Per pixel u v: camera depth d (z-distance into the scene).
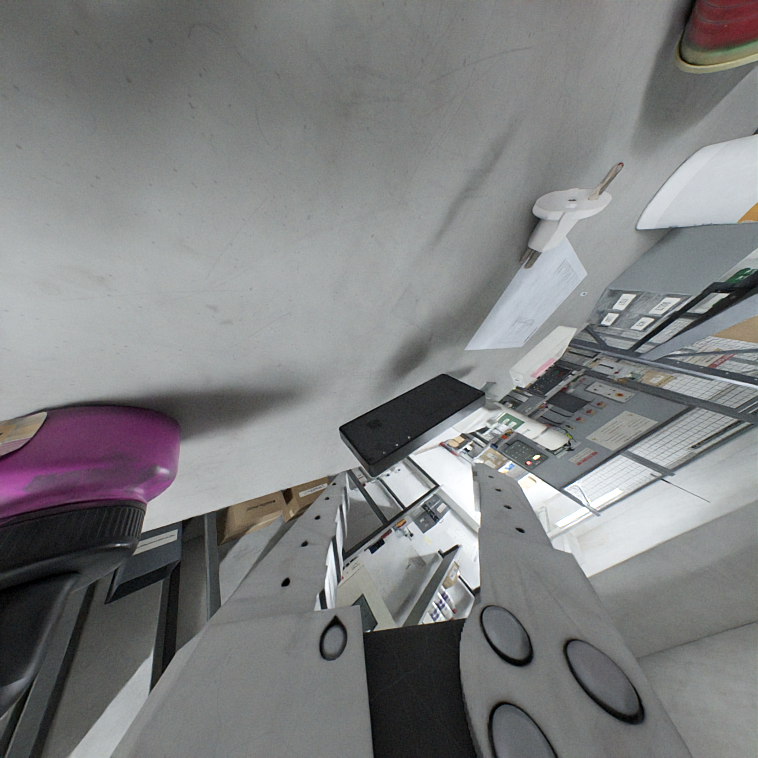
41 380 0.062
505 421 0.558
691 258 0.322
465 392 0.204
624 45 0.088
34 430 0.059
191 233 0.058
